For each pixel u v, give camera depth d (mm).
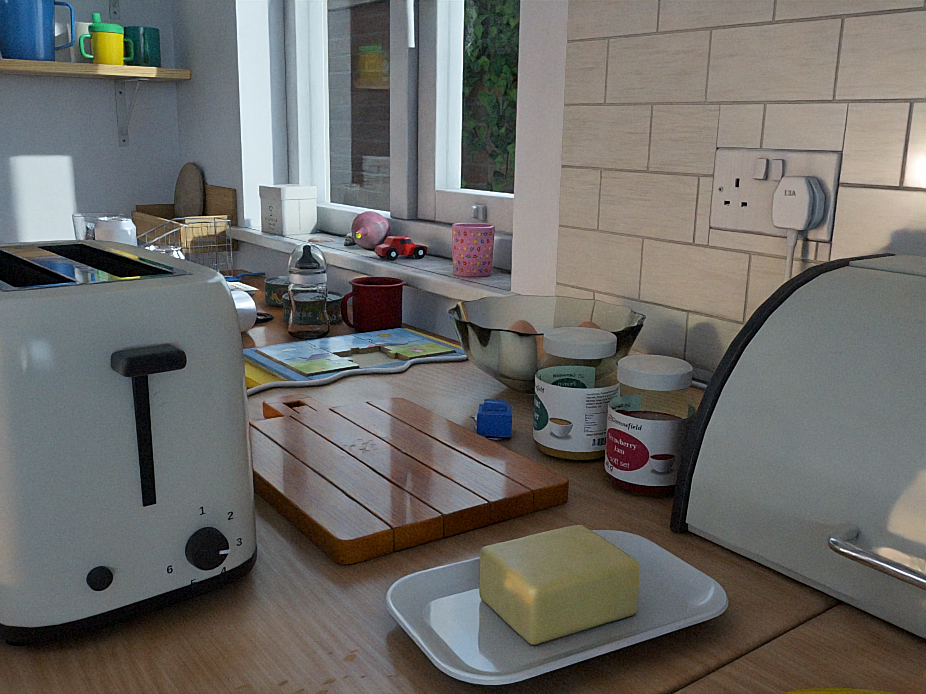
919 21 779
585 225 1141
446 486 663
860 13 821
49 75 2024
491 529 634
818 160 868
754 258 945
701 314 1012
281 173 2050
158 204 2274
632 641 471
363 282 1443
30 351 443
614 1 1054
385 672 465
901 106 801
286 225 1876
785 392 589
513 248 1271
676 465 687
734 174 947
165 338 484
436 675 463
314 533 601
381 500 635
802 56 871
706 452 617
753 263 947
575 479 728
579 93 1119
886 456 526
